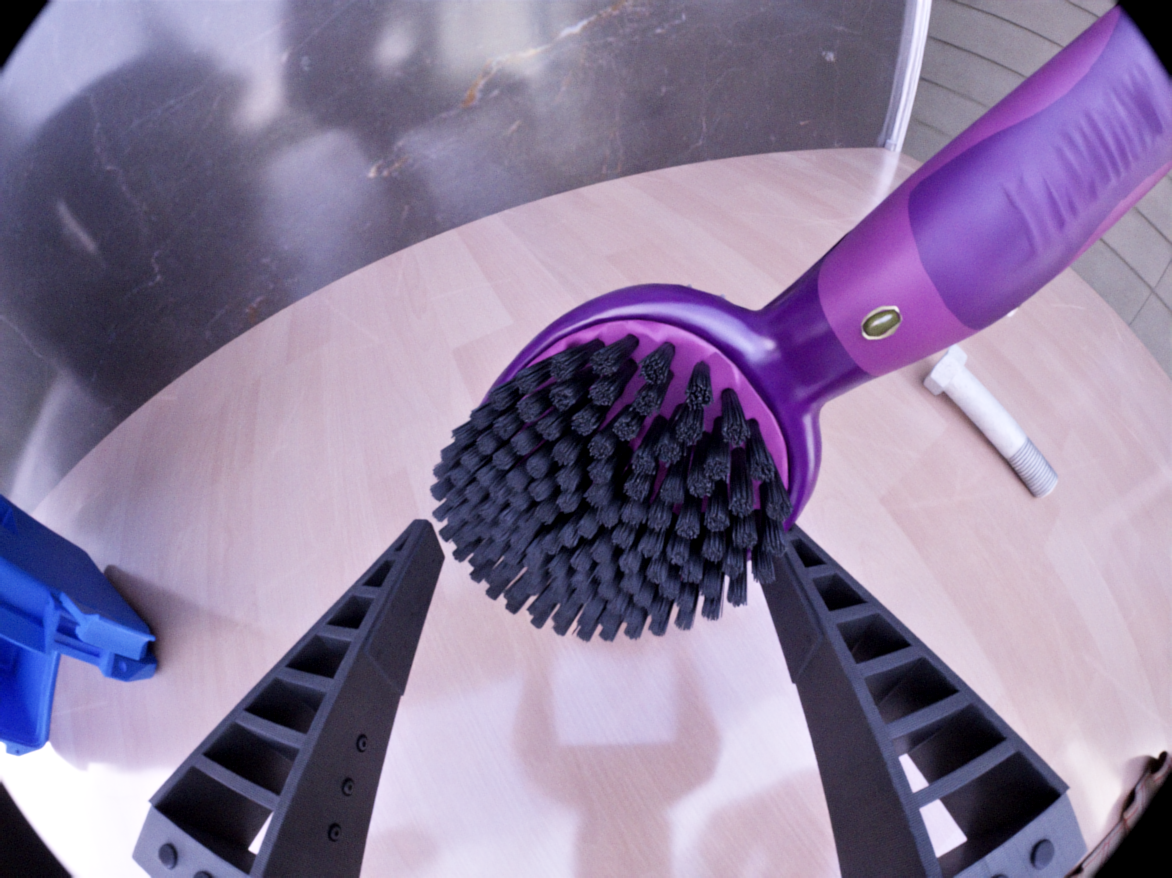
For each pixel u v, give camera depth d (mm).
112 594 137
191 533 191
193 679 135
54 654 109
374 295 313
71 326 179
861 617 56
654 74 320
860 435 194
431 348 263
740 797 107
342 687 51
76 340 190
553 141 342
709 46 309
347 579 173
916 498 169
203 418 254
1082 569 116
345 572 176
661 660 145
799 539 77
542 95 300
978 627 123
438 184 325
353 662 56
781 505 51
